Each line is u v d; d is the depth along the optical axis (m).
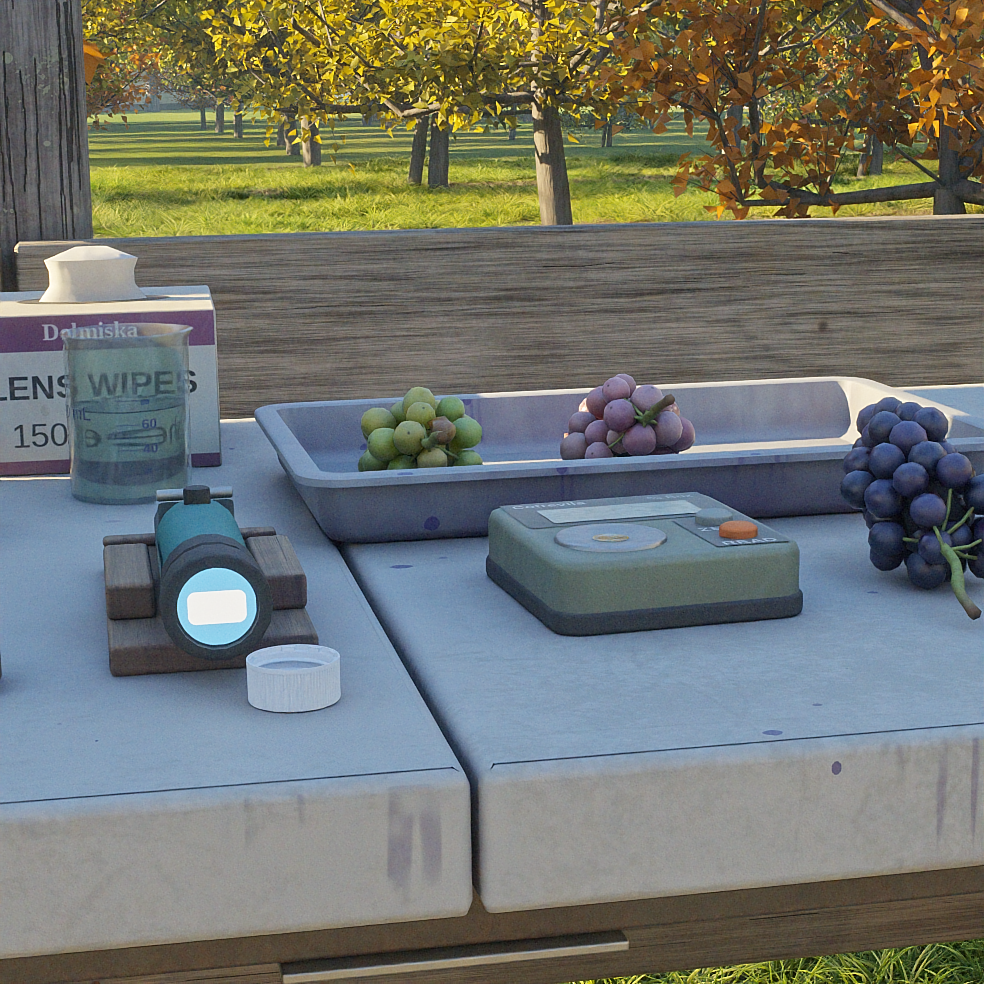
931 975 2.045
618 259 1.323
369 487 0.777
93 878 0.513
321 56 11.767
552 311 1.321
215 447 0.956
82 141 1.268
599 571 0.651
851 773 0.549
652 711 0.575
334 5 14.035
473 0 10.709
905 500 0.711
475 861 0.542
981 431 0.856
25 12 1.245
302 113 17.961
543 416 0.968
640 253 1.325
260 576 0.595
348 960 0.572
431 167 18.105
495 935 0.579
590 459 0.795
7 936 0.511
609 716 0.571
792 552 0.669
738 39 7.245
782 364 1.359
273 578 0.651
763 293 1.347
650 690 0.595
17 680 0.615
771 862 0.549
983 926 1.473
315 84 17.757
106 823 0.511
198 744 0.552
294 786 0.521
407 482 0.774
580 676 0.610
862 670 0.611
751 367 1.355
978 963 2.049
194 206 14.163
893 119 7.024
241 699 0.593
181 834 0.515
